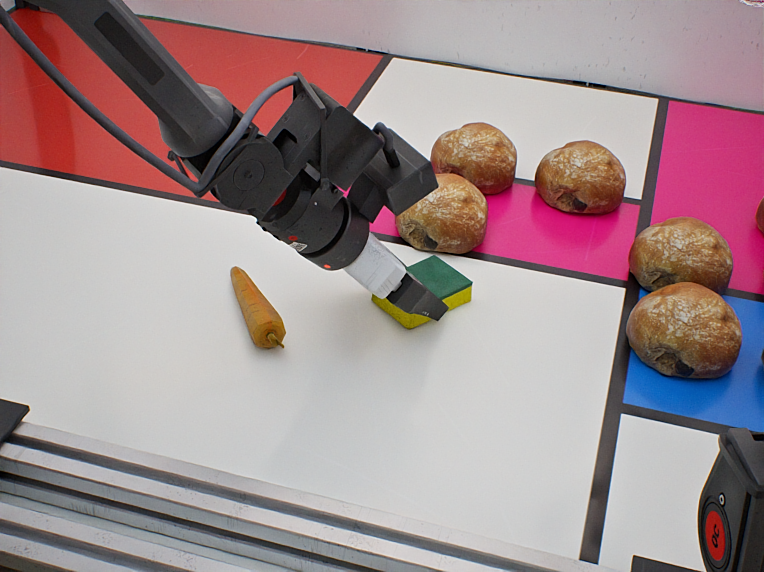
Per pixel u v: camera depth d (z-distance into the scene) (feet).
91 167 3.887
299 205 2.673
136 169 3.887
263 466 2.682
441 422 2.840
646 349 3.026
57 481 2.482
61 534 2.310
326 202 2.724
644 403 2.934
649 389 2.984
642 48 4.503
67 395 2.871
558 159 3.720
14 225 3.549
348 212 2.816
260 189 2.538
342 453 2.730
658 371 3.032
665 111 4.456
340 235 2.801
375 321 3.193
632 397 2.953
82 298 3.231
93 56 4.691
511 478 2.681
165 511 2.427
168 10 5.059
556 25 4.546
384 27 4.779
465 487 2.649
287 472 2.668
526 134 4.235
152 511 2.476
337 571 2.370
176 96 2.317
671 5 4.357
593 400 2.937
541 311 3.266
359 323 3.182
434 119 4.312
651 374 3.038
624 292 3.366
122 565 2.276
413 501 2.604
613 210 3.778
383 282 2.869
